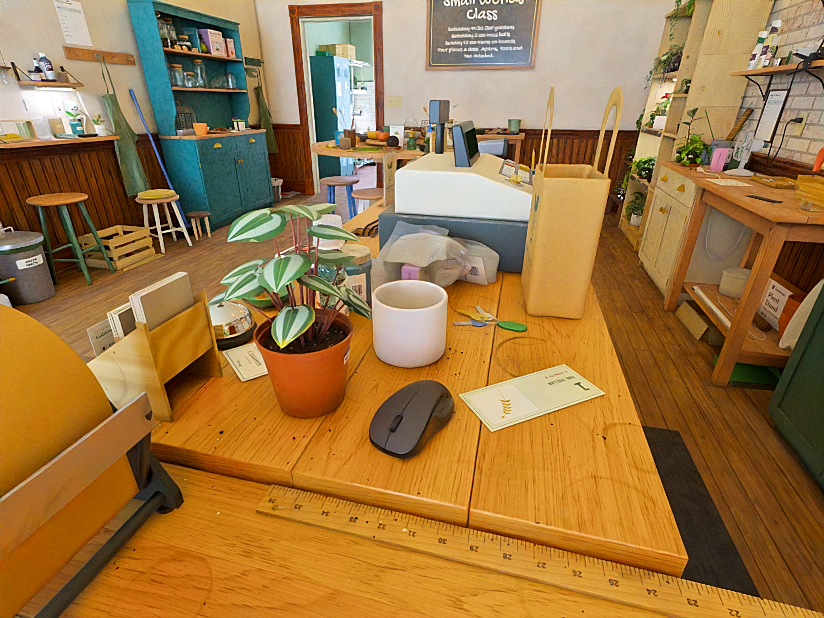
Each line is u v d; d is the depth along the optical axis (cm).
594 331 62.9
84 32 333.2
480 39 482.5
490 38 479.8
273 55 545.4
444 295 54.3
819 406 150.2
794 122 245.3
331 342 44.8
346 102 707.3
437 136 103.8
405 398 43.0
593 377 52.5
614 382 51.6
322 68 656.1
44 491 25.4
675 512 141.9
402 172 82.0
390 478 38.3
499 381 51.6
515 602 30.9
